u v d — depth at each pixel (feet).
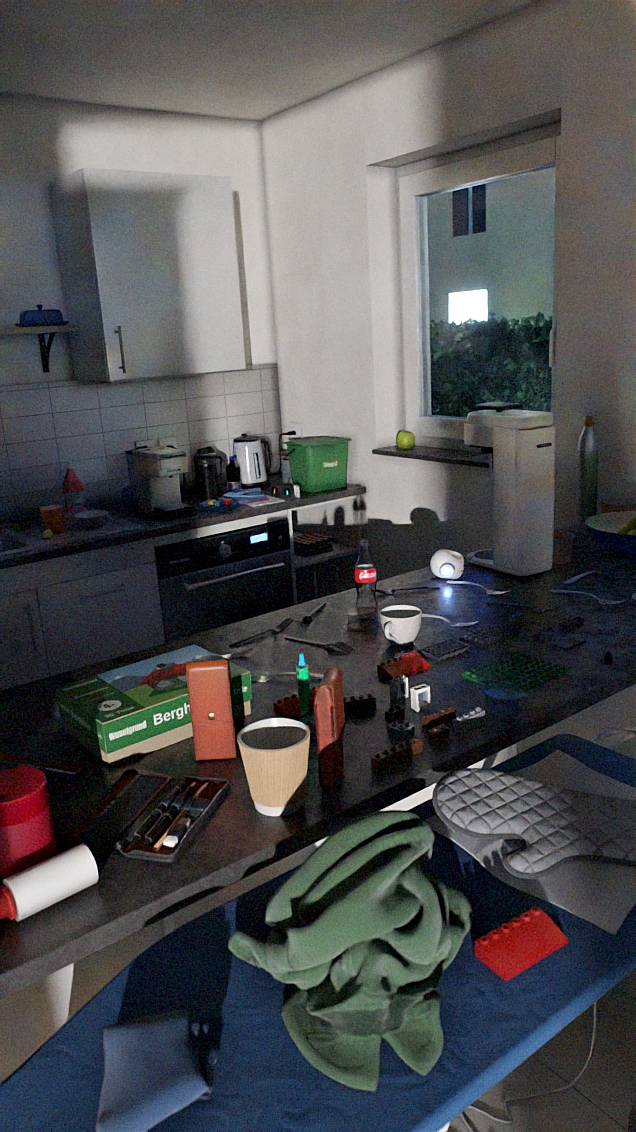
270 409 12.862
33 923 3.229
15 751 4.616
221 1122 2.437
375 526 11.691
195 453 12.222
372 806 3.966
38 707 5.066
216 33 8.336
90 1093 2.557
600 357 8.284
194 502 11.278
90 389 11.105
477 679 5.128
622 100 7.560
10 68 9.003
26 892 3.204
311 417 12.371
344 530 12.182
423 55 9.283
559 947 3.026
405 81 9.571
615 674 5.129
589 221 8.073
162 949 3.142
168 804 3.920
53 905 3.326
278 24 8.195
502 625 6.064
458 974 2.935
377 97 9.972
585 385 8.489
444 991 2.864
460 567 7.132
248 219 12.079
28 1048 3.806
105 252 9.769
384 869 2.832
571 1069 5.836
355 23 8.295
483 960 2.978
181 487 12.187
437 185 10.058
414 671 5.329
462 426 10.546
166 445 11.887
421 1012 2.720
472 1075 2.539
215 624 10.716
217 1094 2.527
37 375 10.690
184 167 11.357
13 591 9.090
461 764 4.310
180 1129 2.423
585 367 8.445
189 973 3.015
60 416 10.931
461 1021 2.737
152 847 3.644
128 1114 2.366
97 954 3.935
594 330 8.275
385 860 2.937
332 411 11.935
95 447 11.294
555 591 6.709
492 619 6.197
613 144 7.716
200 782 4.152
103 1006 2.889
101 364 10.173
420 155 9.956
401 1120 2.409
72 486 10.660
